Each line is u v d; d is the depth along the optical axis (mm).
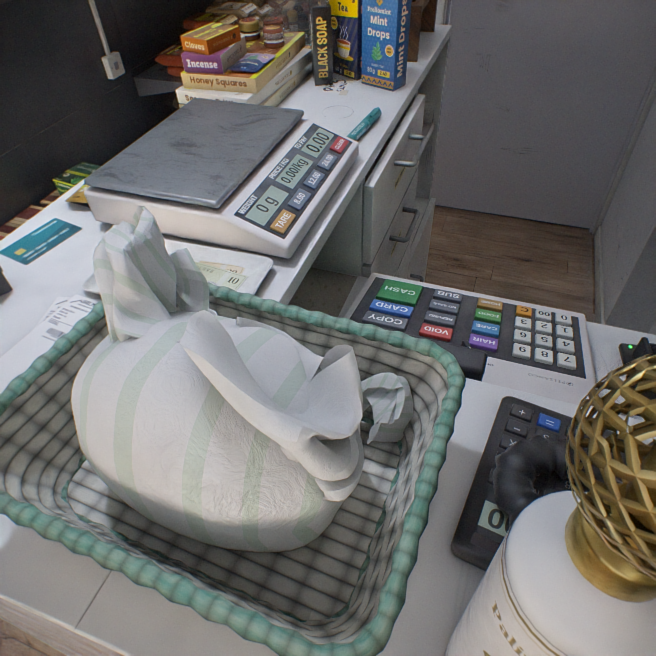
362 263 860
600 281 1885
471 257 2110
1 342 502
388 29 858
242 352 289
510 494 330
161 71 2305
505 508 332
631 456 103
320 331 399
